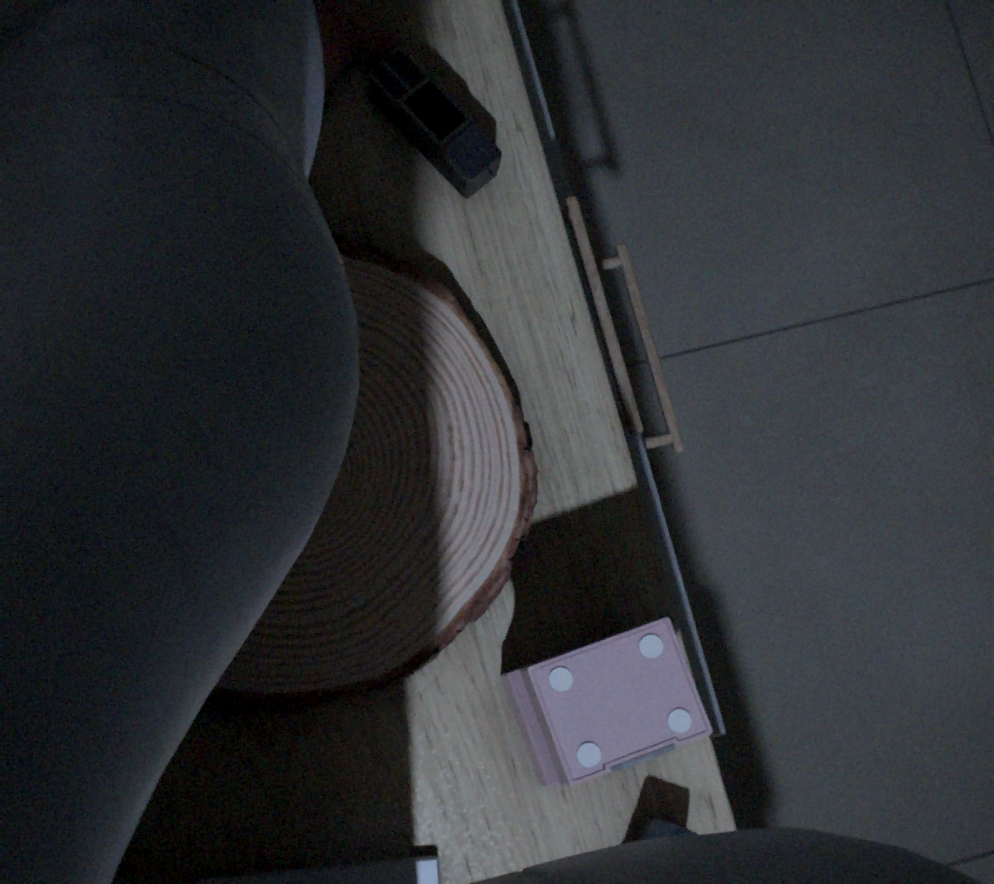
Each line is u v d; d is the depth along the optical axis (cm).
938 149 182.8
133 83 24.5
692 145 179.9
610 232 177.0
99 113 23.3
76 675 16.3
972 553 174.3
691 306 176.4
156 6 28.0
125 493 17.9
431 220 86.3
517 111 87.9
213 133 23.7
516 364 85.2
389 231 85.9
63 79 24.6
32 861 14.5
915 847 167.7
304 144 32.3
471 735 81.4
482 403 82.1
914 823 168.2
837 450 174.9
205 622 18.9
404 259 85.7
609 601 83.4
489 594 80.3
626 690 72.7
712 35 182.7
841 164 181.3
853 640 171.2
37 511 16.8
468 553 80.6
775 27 183.6
